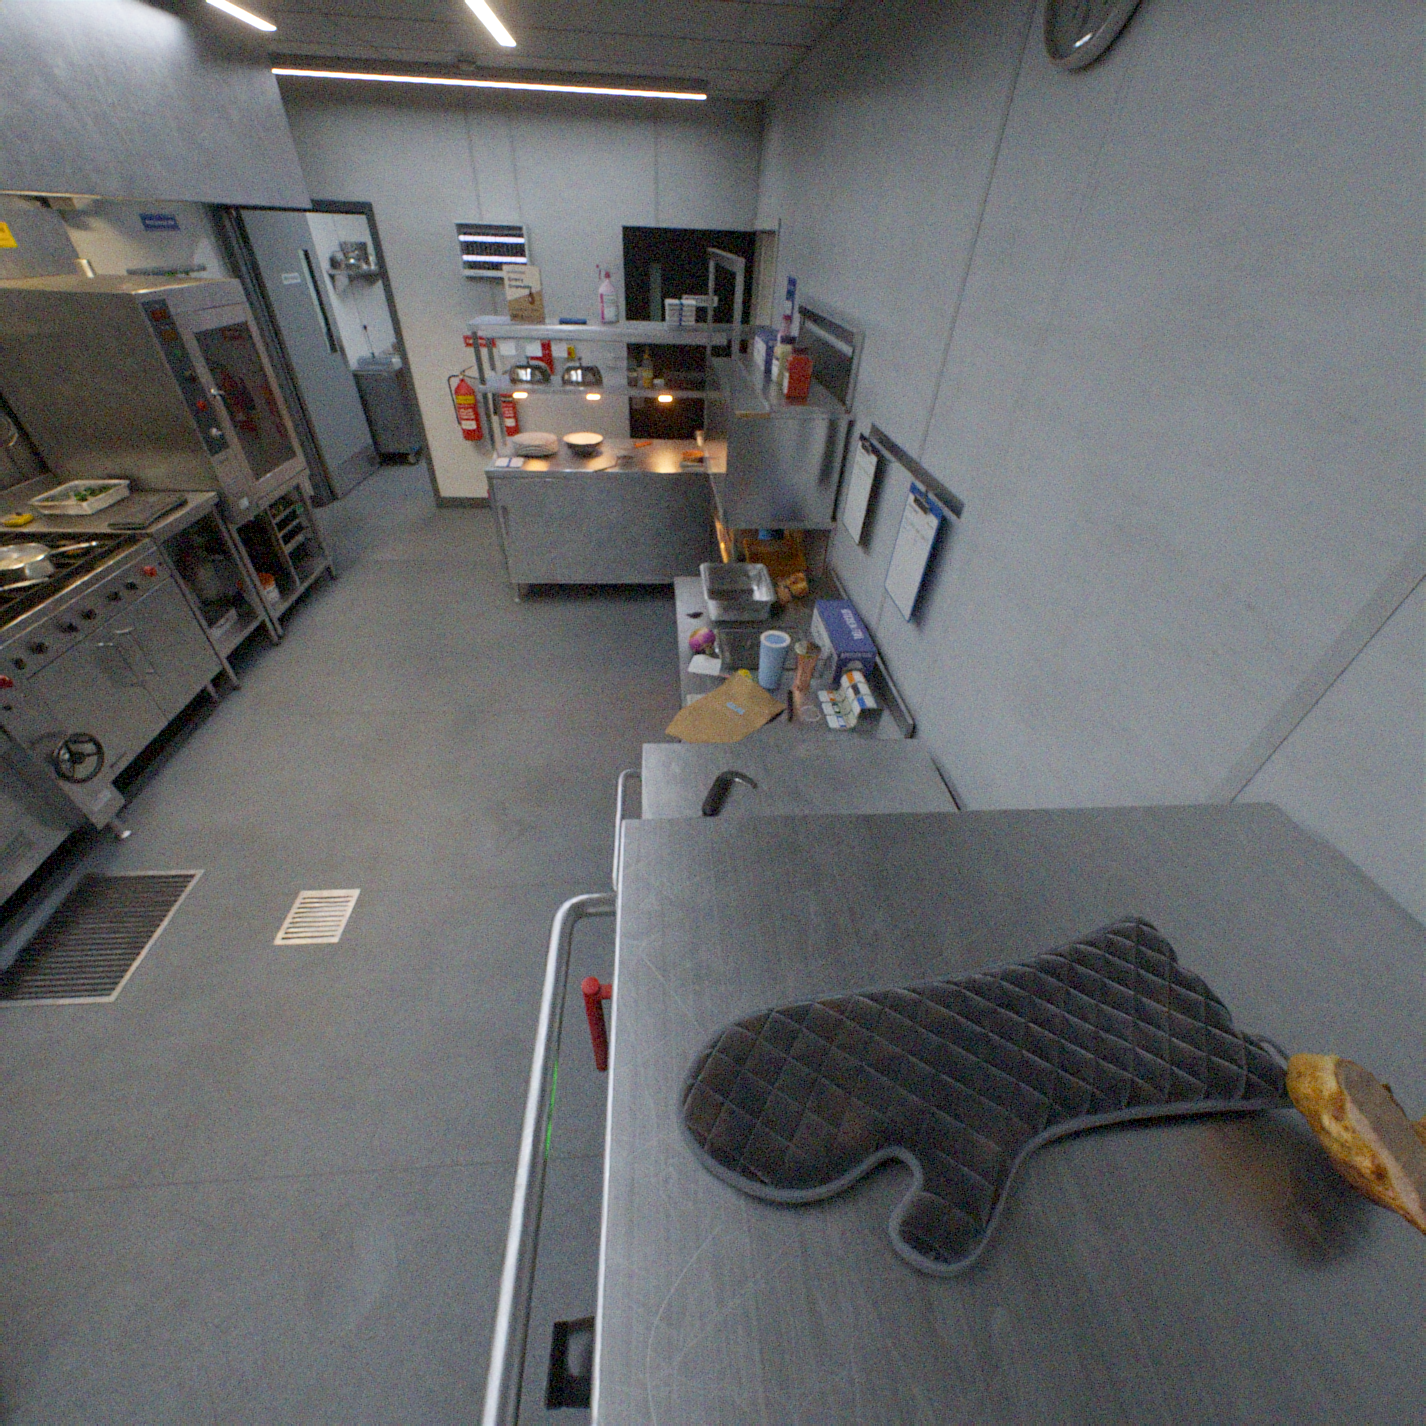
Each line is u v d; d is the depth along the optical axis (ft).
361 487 18.789
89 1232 4.974
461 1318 4.659
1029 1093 1.340
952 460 4.929
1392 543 1.992
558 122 12.805
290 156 9.923
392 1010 6.448
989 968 1.604
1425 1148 1.271
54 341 8.670
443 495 17.498
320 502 17.354
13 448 9.266
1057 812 2.140
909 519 5.431
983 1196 1.195
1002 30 4.151
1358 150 2.073
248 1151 5.439
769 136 12.335
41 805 7.163
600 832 8.438
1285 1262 1.205
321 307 17.052
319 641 11.953
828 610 6.767
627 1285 1.145
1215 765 2.636
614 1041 1.488
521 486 11.774
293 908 7.352
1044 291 3.743
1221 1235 1.234
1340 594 2.145
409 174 13.164
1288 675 2.326
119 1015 6.312
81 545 7.368
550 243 14.060
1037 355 3.820
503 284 14.487
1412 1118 1.415
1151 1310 1.143
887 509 6.325
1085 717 3.434
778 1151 1.238
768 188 12.513
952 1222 1.159
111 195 6.623
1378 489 2.028
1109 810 2.156
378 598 13.378
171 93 7.472
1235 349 2.520
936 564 5.235
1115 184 3.159
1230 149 2.530
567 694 10.887
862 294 6.991
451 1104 5.783
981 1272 1.177
